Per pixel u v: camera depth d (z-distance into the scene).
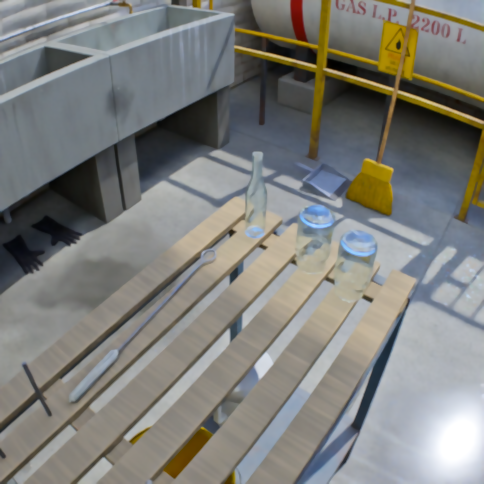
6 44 1.977
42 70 2.155
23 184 1.762
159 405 1.551
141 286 0.891
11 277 2.009
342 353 0.776
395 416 1.517
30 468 1.319
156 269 0.928
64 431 1.443
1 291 1.937
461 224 2.383
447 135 3.237
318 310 0.852
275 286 2.011
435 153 2.999
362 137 3.120
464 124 3.426
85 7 2.288
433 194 2.601
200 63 2.412
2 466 0.584
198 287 0.893
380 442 1.441
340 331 1.821
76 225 2.316
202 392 0.714
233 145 2.973
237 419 0.678
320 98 2.609
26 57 2.040
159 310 0.845
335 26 2.814
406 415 1.517
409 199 2.550
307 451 0.637
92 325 0.811
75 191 2.381
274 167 2.770
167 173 2.702
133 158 2.313
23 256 2.121
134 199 2.437
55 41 2.147
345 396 0.709
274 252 0.974
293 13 2.938
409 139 3.138
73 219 2.355
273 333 0.809
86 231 2.279
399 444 1.431
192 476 0.604
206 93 2.558
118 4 2.318
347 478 1.346
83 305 1.898
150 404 0.696
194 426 0.667
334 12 2.745
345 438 1.229
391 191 2.375
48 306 1.883
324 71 2.504
